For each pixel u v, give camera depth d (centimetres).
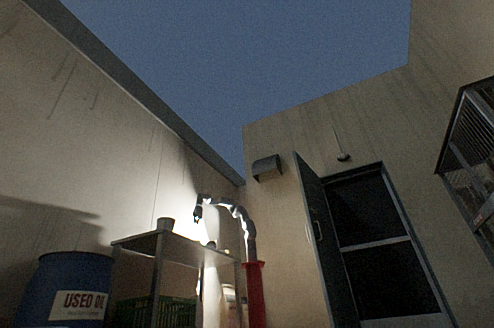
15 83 170.4
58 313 117.3
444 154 273.5
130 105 267.5
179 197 295.8
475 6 235.4
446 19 285.4
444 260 283.6
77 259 133.3
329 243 302.8
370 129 402.9
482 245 259.1
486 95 207.8
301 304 321.9
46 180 169.3
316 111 467.6
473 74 270.5
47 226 161.4
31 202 157.5
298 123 471.5
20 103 169.3
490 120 180.2
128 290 199.4
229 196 420.5
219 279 319.3
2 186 146.7
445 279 275.2
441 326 267.4
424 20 332.8
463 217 278.4
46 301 118.6
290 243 366.6
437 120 364.8
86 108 215.9
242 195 444.2
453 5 265.6
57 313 117.2
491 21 222.5
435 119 366.8
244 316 297.4
